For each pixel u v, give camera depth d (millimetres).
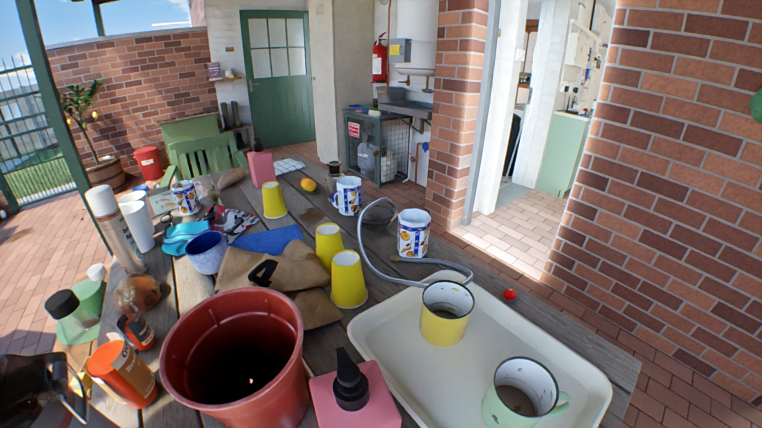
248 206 869
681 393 910
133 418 288
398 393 347
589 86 3005
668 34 780
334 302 527
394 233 751
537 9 4295
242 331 351
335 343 448
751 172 695
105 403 295
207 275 573
